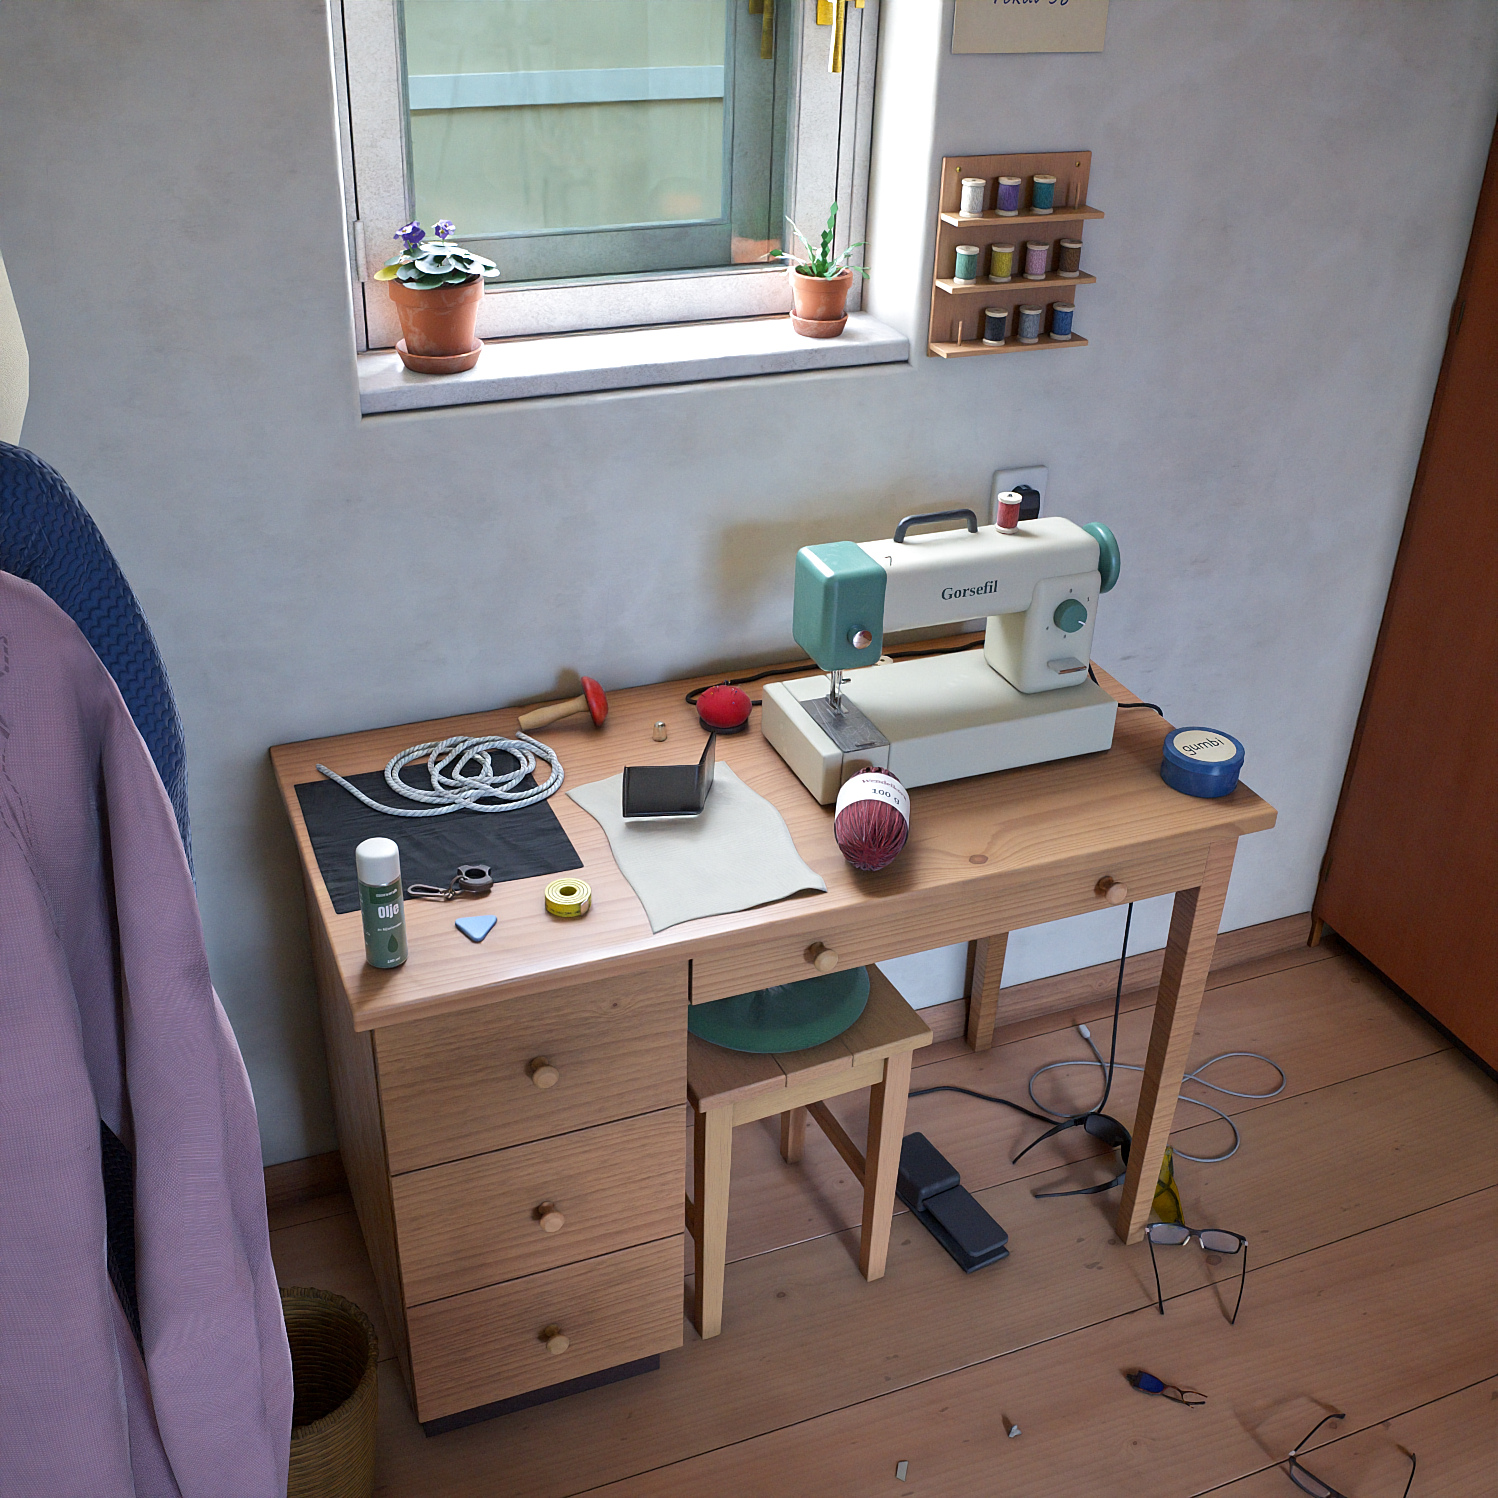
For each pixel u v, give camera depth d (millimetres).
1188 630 2541
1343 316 2365
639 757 2049
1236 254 2244
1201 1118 2608
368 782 1978
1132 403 2297
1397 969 2789
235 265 1763
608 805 1949
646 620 2169
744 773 2024
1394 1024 2821
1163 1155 2299
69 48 1603
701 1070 2005
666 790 1908
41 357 1732
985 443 2237
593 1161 1867
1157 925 2842
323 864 1828
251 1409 718
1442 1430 2107
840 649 1913
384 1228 1916
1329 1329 2248
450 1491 1997
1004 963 2741
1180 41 2058
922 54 1974
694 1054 2030
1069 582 1990
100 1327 665
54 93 1618
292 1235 2343
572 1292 1958
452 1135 1770
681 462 2078
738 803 1962
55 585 641
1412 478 2569
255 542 1919
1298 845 2884
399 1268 1852
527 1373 1998
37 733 539
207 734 2010
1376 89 2201
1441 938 2678
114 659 663
